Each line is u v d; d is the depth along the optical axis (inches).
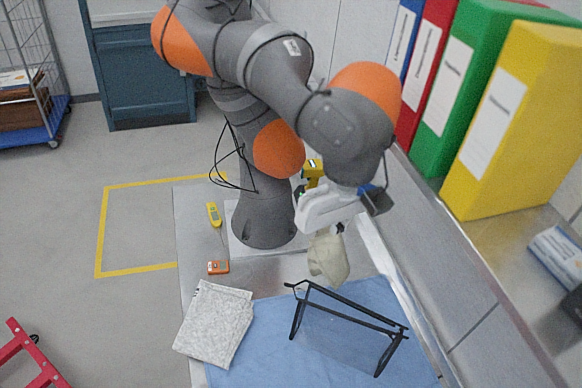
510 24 17.00
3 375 62.14
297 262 47.18
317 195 25.17
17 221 91.22
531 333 16.16
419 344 39.64
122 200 100.75
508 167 18.69
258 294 43.23
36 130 111.53
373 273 46.75
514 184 20.15
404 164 26.23
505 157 17.94
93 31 99.27
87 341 69.99
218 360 35.78
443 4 19.49
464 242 20.80
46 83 128.34
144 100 120.48
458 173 20.93
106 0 94.55
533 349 16.06
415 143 24.88
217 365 35.76
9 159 109.96
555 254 18.45
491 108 17.55
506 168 18.69
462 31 18.48
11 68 119.86
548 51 13.66
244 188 44.16
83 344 69.39
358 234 51.56
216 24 24.46
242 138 39.21
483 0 17.55
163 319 75.88
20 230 89.10
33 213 93.93
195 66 25.55
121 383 64.72
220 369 36.10
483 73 18.95
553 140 18.20
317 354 38.17
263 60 22.52
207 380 35.10
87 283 80.12
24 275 79.39
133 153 116.71
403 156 26.21
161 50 25.48
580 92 15.97
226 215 51.32
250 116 33.82
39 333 69.63
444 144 22.27
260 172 43.45
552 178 21.16
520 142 17.41
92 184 104.49
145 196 102.70
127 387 64.32
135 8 98.72
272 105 23.23
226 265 45.17
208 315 39.30
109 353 68.80
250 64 23.05
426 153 23.80
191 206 52.94
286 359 37.52
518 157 18.31
